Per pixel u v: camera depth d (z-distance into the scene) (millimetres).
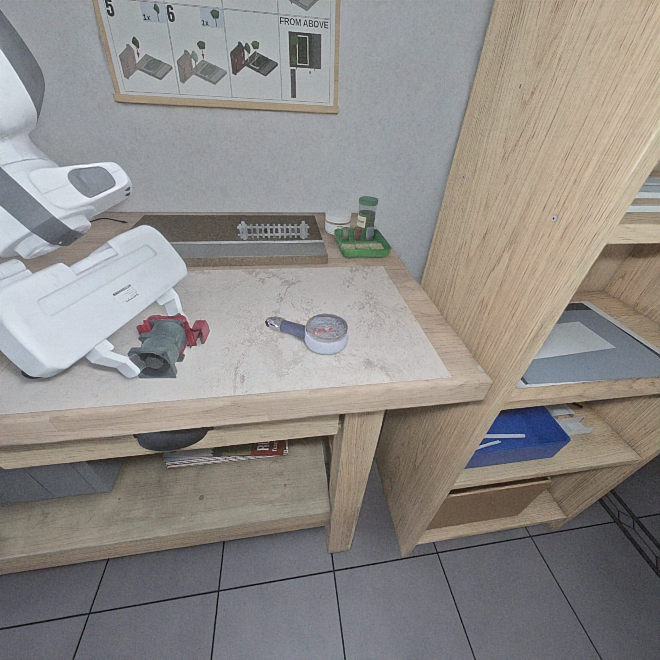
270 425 445
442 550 872
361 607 766
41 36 571
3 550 616
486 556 866
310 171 781
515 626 753
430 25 643
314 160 767
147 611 741
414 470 731
